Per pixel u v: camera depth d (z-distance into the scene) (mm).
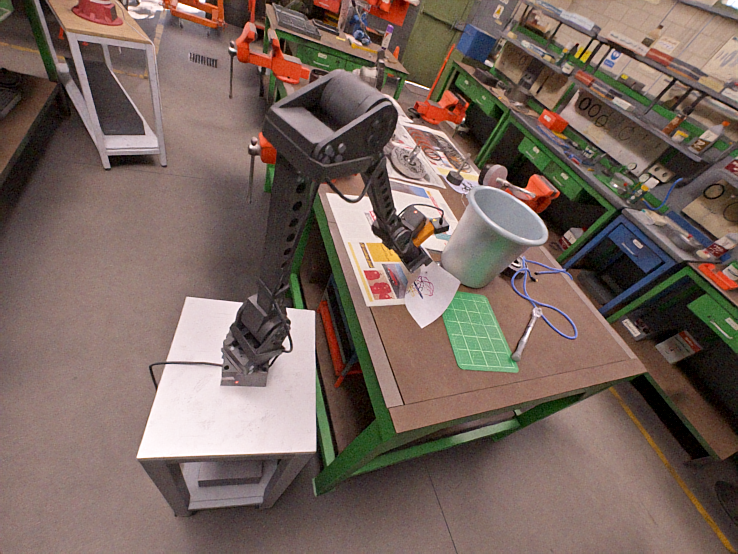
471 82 3848
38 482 1066
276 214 411
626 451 2051
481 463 1655
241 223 2163
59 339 1354
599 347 1189
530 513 1576
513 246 967
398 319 929
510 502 1577
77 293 1499
